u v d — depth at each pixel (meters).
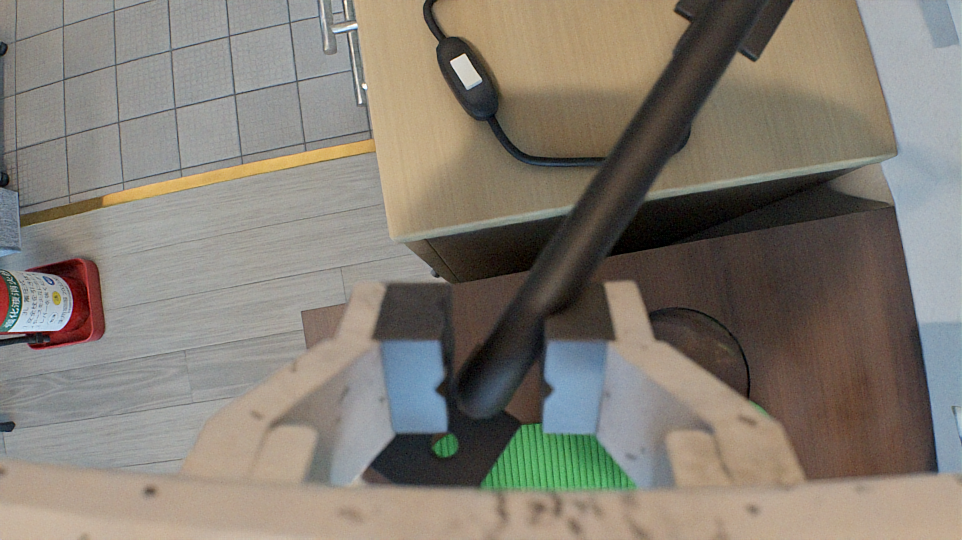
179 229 1.323
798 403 0.408
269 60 1.350
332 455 0.078
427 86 0.403
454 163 0.399
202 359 1.303
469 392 0.090
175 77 1.348
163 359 1.304
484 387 0.088
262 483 0.051
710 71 0.086
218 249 1.320
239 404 0.069
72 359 1.302
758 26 0.127
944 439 0.397
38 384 1.298
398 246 1.320
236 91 1.345
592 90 0.403
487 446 0.124
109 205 1.327
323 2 0.492
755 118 0.402
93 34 1.358
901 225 0.417
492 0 0.408
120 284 1.314
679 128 0.086
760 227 0.655
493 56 0.405
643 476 0.080
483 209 0.397
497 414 0.123
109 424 1.292
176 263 1.318
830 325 0.412
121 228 1.323
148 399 1.297
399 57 0.405
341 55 1.351
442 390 0.088
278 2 1.361
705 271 0.415
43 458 1.286
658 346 0.079
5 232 1.269
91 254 1.319
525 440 0.403
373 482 0.404
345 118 1.341
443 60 0.388
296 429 0.066
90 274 1.279
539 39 0.406
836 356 0.410
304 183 1.331
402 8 0.407
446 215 0.397
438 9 0.407
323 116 1.341
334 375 0.074
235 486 0.051
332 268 1.320
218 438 0.064
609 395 0.083
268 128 1.339
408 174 0.399
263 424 0.066
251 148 1.336
